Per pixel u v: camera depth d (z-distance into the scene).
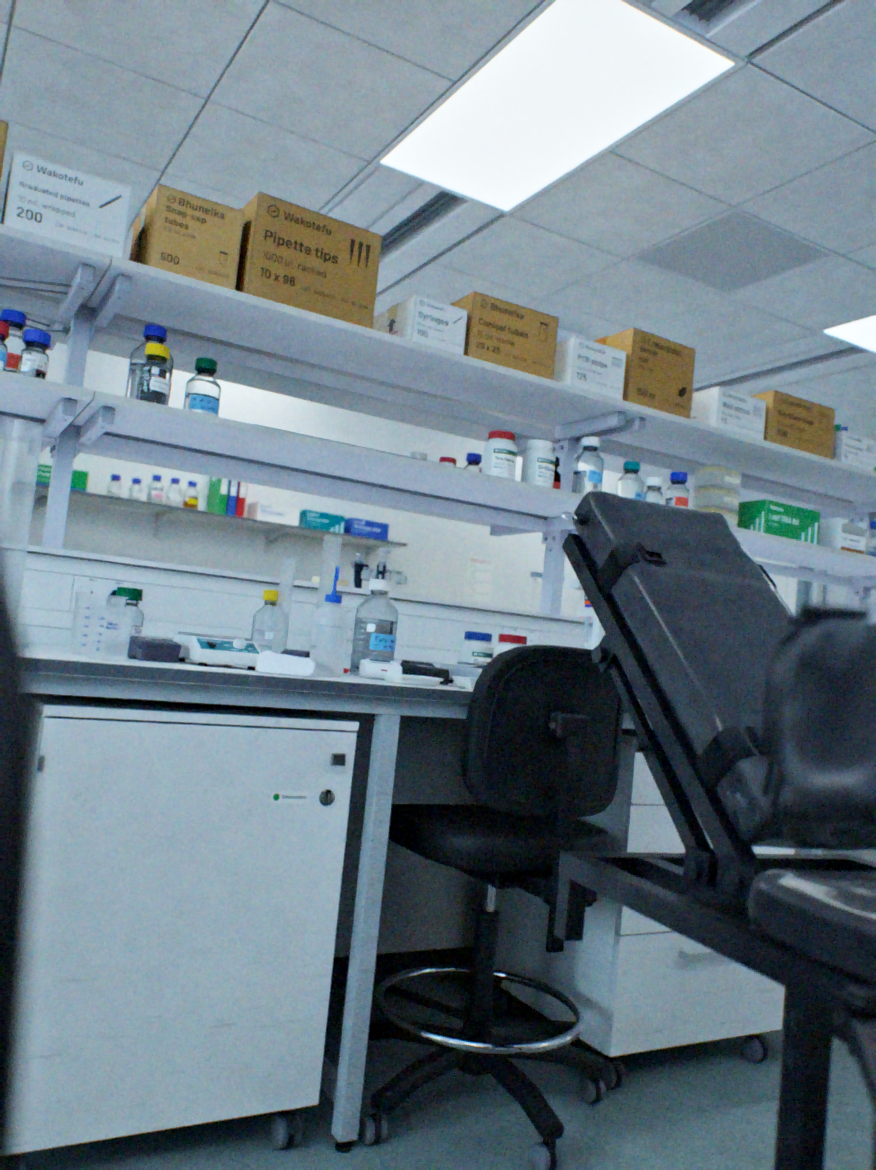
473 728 1.864
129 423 2.188
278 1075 1.755
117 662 1.615
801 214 3.441
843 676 0.508
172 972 1.661
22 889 0.265
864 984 0.887
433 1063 1.930
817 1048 0.927
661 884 1.335
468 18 2.561
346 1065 1.802
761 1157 1.939
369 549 6.001
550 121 3.013
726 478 2.958
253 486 5.666
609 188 3.393
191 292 2.123
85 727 1.595
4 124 1.916
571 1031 1.937
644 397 2.761
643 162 3.197
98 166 3.611
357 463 2.398
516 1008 2.631
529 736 1.888
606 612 1.547
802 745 0.515
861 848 1.274
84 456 5.189
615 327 4.766
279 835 1.762
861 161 3.062
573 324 4.783
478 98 2.927
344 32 2.680
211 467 2.457
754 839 1.201
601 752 1.988
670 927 1.131
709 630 1.429
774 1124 2.090
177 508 5.119
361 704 1.826
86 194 1.996
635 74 2.733
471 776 1.855
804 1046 0.926
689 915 1.103
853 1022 0.791
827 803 0.503
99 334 2.383
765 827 1.188
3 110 3.274
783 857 1.506
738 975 2.353
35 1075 1.548
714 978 2.312
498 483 2.482
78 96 3.138
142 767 1.640
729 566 1.620
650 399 2.773
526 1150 1.874
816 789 0.506
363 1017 1.818
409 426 6.200
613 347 2.809
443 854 1.867
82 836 1.590
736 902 1.170
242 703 1.708
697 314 4.487
